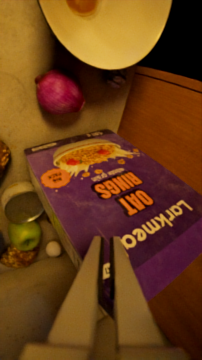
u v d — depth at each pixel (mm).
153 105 358
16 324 387
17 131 270
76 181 238
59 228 201
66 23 182
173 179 256
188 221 197
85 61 184
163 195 227
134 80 386
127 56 219
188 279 348
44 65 231
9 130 261
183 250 171
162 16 199
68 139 327
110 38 220
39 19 191
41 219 429
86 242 170
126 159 287
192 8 1048
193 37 1214
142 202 216
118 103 351
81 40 198
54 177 242
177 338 391
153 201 218
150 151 389
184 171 328
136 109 399
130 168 268
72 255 189
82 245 167
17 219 338
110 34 220
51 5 152
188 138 309
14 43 193
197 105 281
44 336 383
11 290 453
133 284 60
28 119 269
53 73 215
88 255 78
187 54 1294
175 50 1204
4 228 374
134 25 214
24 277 498
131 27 216
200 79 1138
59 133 319
